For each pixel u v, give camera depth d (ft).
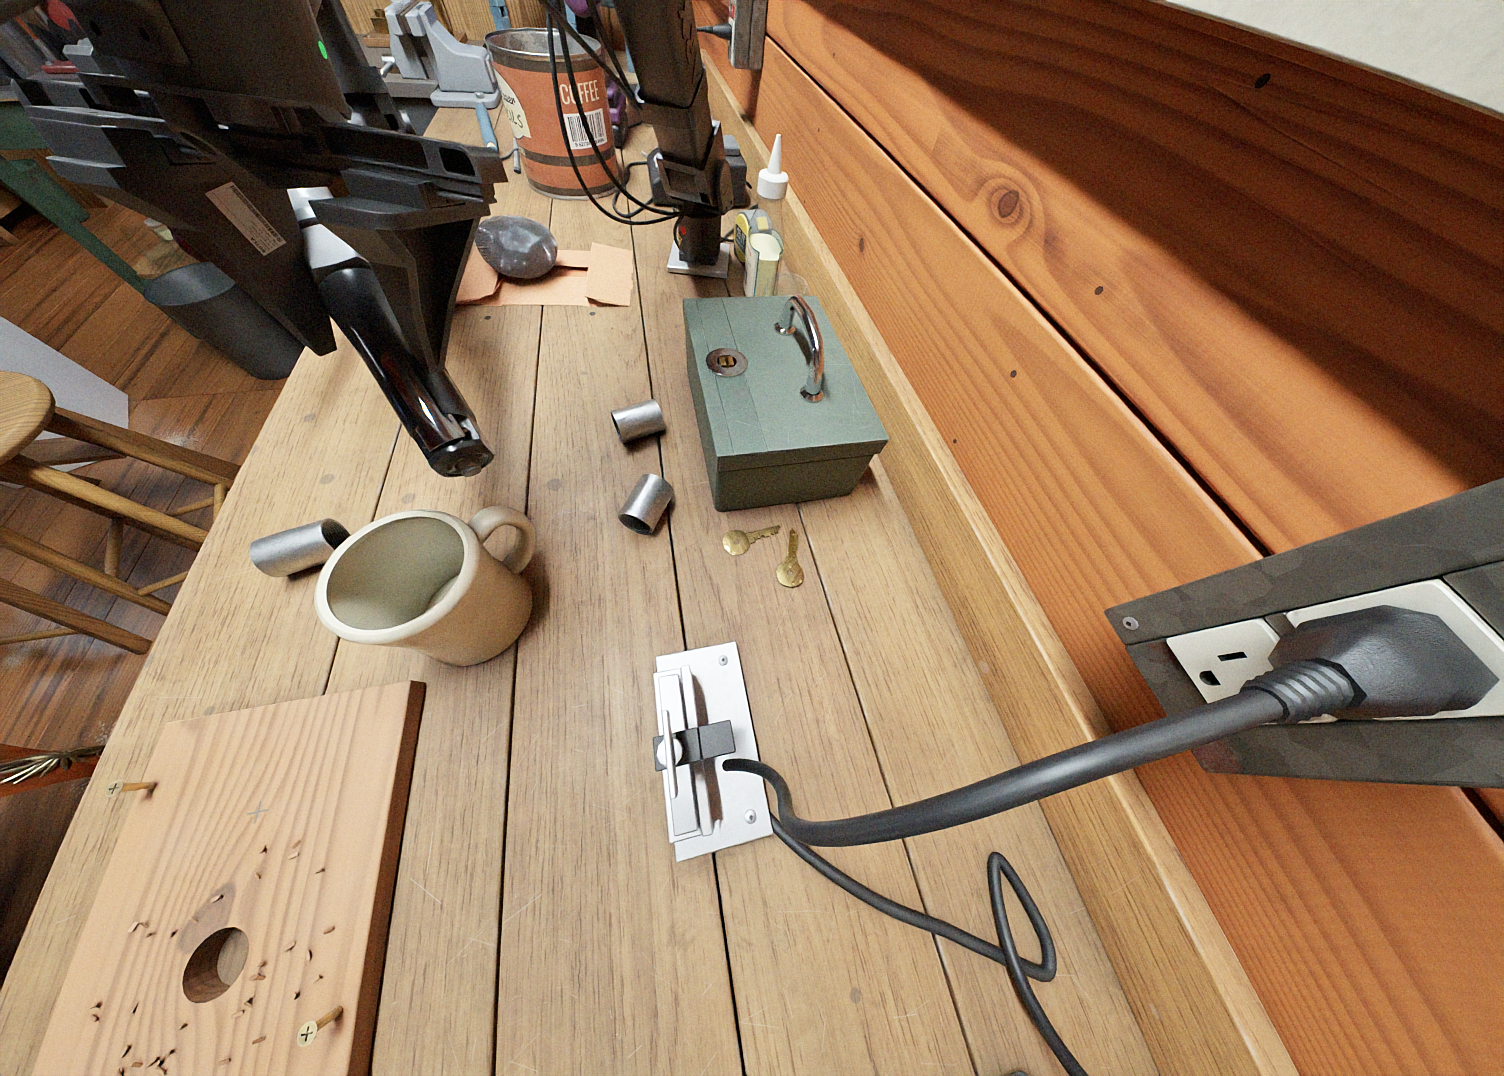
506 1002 0.633
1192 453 0.575
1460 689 0.284
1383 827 0.437
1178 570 0.612
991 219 0.851
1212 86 0.493
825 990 0.680
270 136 0.427
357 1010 0.578
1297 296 0.454
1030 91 0.724
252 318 4.377
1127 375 0.644
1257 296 0.487
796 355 1.125
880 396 1.264
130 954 0.573
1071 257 0.702
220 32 0.346
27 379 2.199
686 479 1.207
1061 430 0.768
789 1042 0.643
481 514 0.780
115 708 3.038
